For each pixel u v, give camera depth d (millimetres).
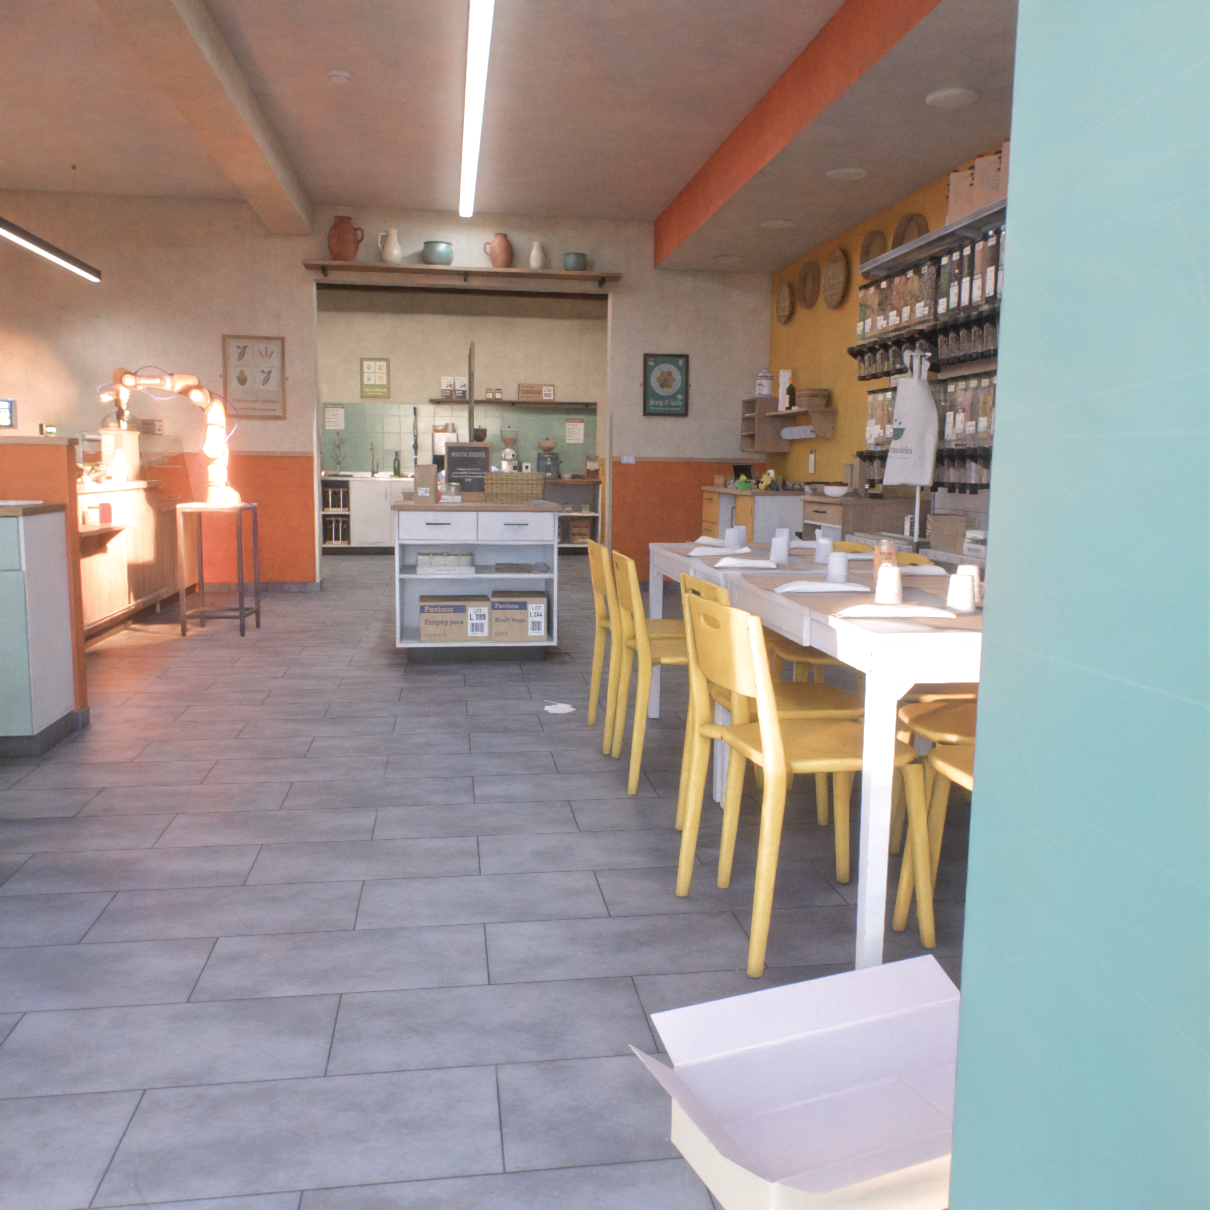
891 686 2158
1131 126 147
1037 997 172
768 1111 1795
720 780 3423
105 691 4947
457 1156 1674
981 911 189
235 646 6177
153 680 5206
